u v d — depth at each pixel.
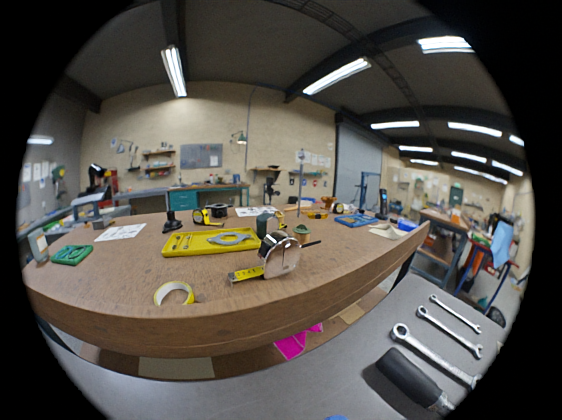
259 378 0.090
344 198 4.672
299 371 0.098
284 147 3.430
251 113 2.850
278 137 3.290
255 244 0.355
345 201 4.734
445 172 4.308
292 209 0.768
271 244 0.241
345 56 1.174
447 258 0.930
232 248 0.335
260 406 0.058
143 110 1.767
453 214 0.801
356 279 0.199
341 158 4.159
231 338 0.130
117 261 0.213
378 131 4.128
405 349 0.088
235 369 0.348
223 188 2.476
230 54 1.418
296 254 0.268
